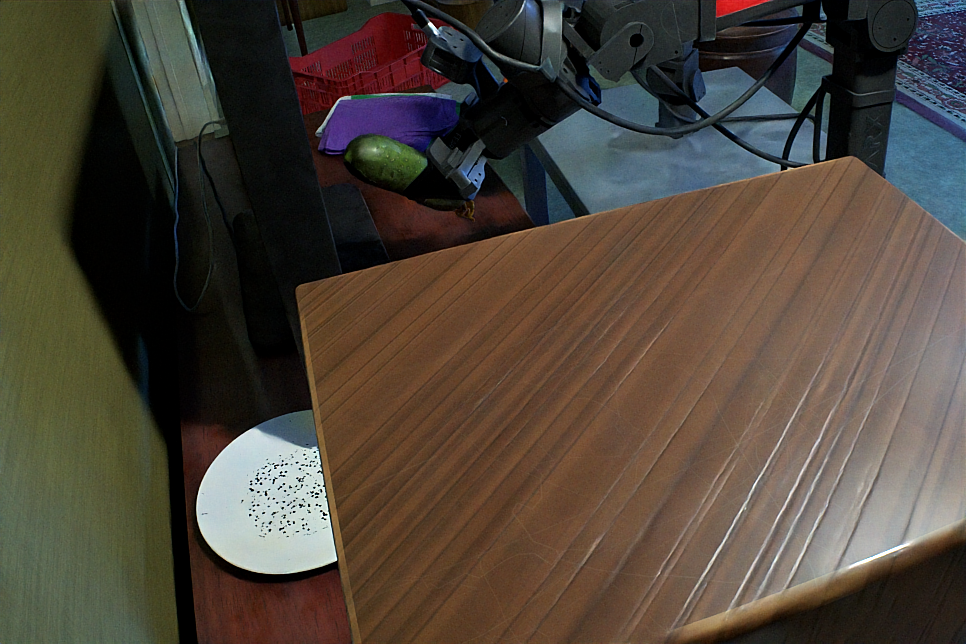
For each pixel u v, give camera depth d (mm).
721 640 145
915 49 2961
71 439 623
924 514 156
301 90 2865
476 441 188
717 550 157
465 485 178
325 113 1469
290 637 655
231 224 1195
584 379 199
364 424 196
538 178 1558
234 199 1254
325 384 208
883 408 180
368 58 3228
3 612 414
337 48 3090
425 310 228
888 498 161
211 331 995
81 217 836
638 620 147
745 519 162
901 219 237
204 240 1168
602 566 158
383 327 224
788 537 157
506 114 735
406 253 1080
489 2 3222
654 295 222
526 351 210
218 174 1330
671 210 254
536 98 715
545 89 701
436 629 151
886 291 212
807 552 154
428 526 170
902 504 159
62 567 522
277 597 687
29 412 550
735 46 2305
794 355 197
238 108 576
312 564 690
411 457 186
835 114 812
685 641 144
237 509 756
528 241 249
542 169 1549
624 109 1442
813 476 168
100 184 962
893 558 150
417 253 1077
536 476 178
